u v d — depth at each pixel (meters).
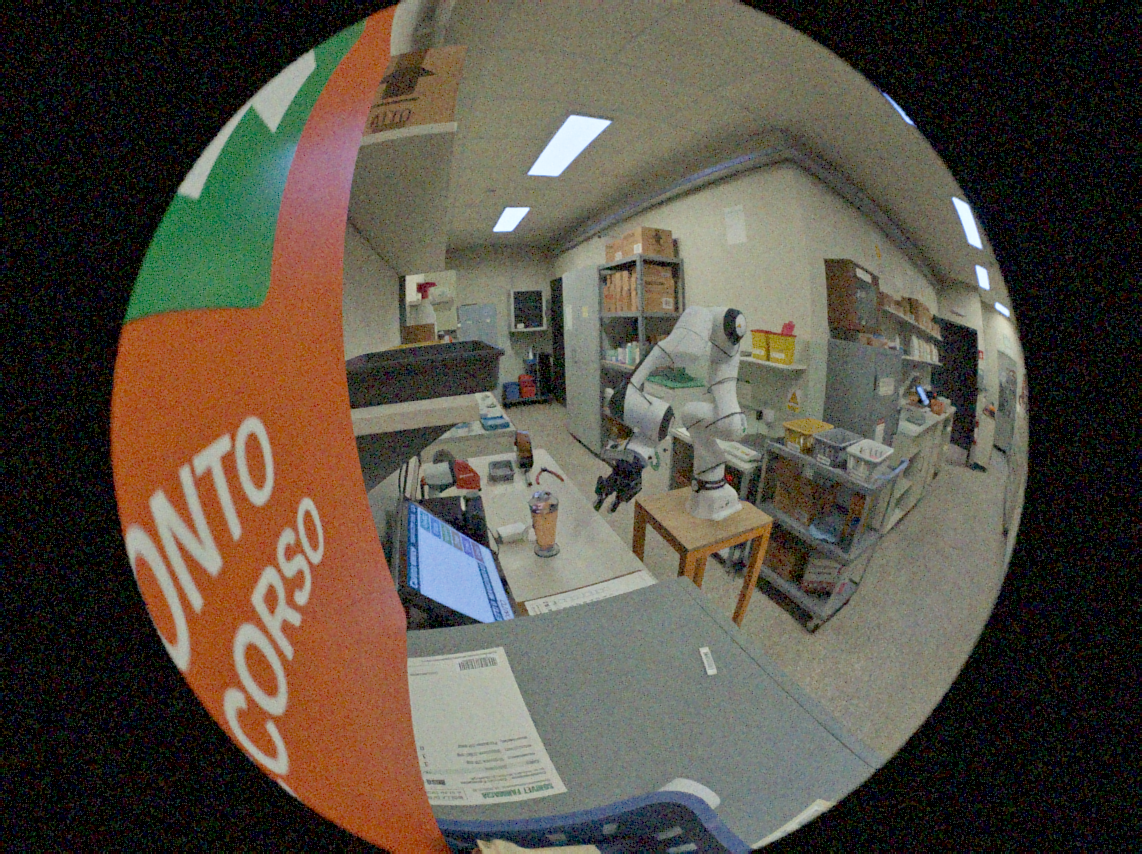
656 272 2.903
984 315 2.039
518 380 6.709
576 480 3.606
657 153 2.272
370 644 0.122
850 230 1.776
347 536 0.136
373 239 0.699
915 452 1.803
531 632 0.396
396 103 0.287
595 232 4.325
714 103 1.315
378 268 0.889
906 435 1.733
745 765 0.175
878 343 1.518
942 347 2.944
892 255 2.081
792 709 0.224
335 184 0.112
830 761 0.122
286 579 0.070
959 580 1.055
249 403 0.065
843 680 1.004
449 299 1.803
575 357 4.255
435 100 0.307
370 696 0.095
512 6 0.464
